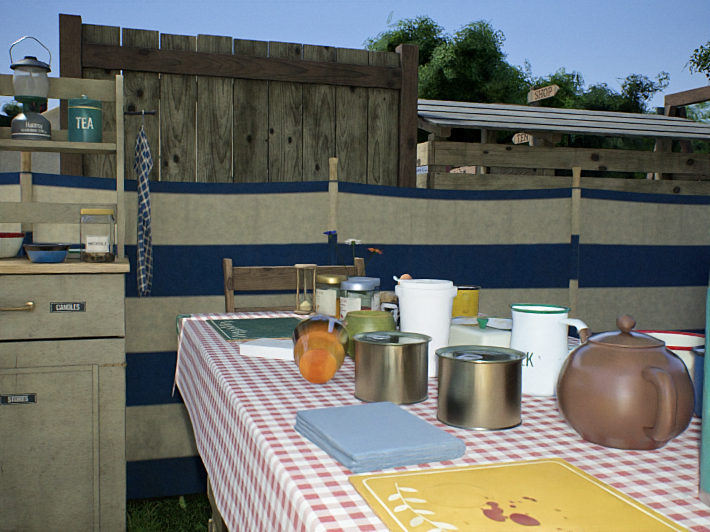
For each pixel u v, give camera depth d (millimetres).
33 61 2144
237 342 1428
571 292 2932
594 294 2969
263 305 2543
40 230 2332
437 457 726
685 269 3070
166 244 2430
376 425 782
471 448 776
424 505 606
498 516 584
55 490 1903
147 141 2305
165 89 2562
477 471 690
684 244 3063
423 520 576
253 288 2229
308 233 2591
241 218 2506
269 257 2543
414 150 2834
